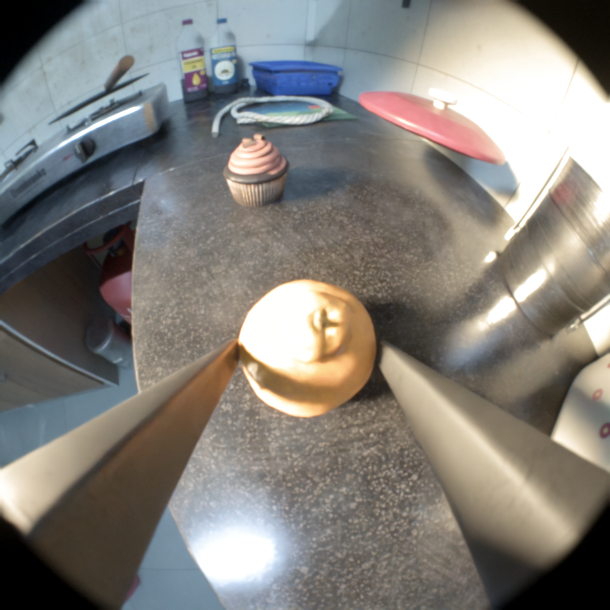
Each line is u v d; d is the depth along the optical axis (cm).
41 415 69.1
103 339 71.1
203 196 23.9
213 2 28.6
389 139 35.9
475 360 15.7
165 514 61.0
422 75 29.6
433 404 5.6
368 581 7.5
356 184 26.1
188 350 15.3
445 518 9.6
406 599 6.0
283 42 49.5
